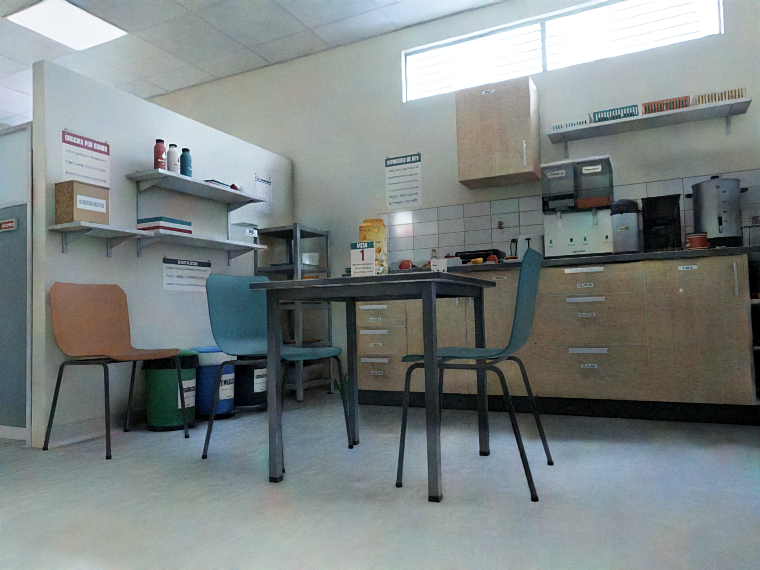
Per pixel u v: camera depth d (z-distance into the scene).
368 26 4.304
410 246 4.259
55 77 2.902
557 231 3.443
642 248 3.541
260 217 4.360
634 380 3.028
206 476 2.177
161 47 4.552
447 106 4.170
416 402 3.655
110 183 3.163
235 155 4.131
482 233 4.014
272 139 4.878
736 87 3.163
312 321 4.636
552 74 3.839
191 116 5.308
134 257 3.285
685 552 1.391
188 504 1.852
